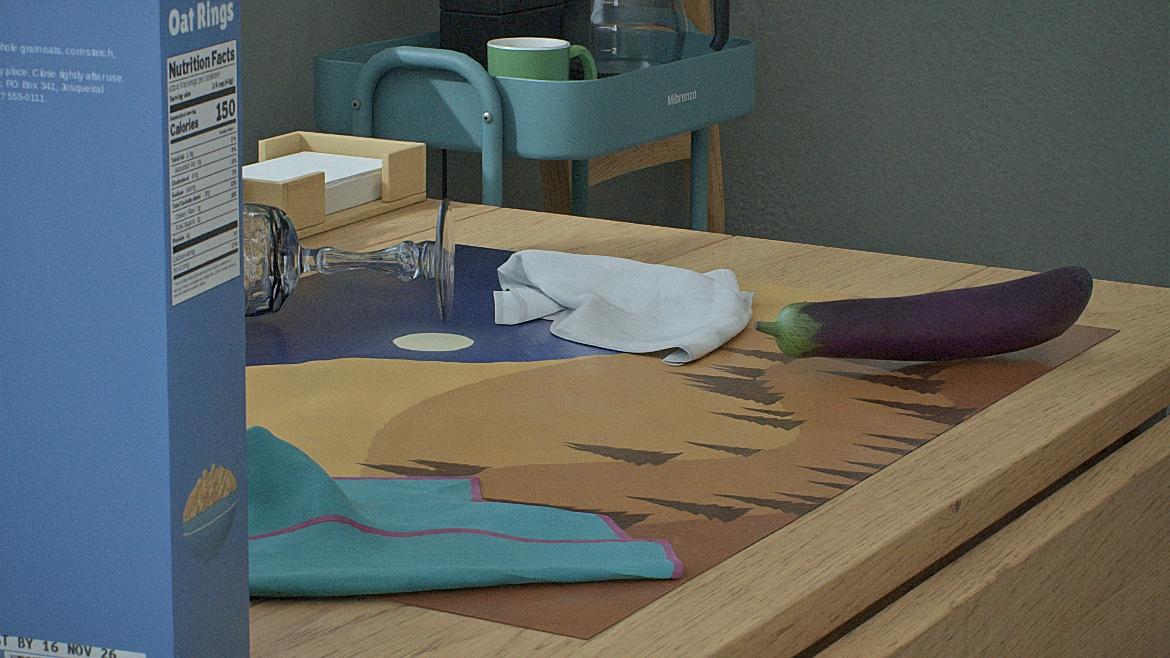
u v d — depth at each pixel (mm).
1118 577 1537
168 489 1016
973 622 1345
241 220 1056
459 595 1227
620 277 1801
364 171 2097
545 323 1748
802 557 1290
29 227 1010
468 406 1546
